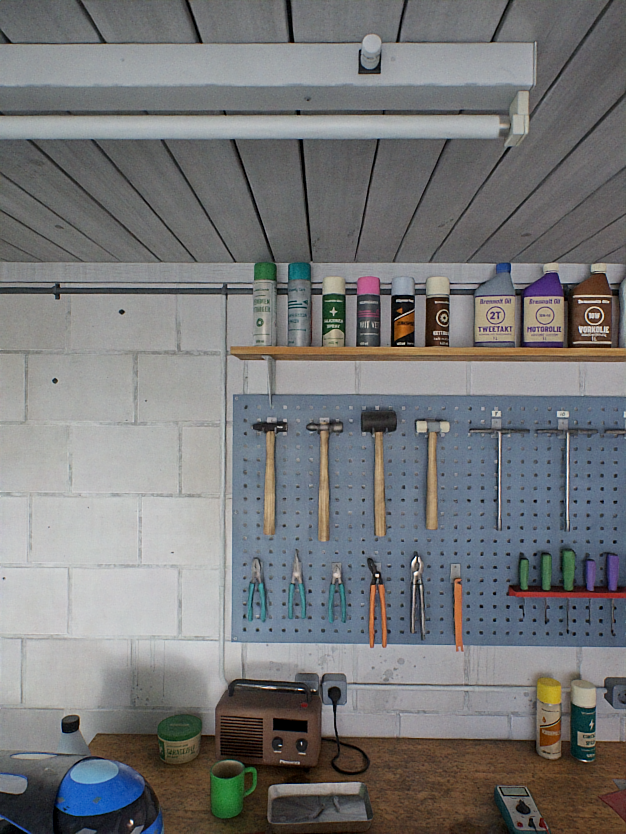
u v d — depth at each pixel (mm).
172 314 1766
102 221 1369
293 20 665
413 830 1367
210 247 1582
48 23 670
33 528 1776
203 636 1774
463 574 1733
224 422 1749
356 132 719
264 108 753
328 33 685
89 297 1769
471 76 695
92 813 1092
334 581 1699
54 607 1776
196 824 1382
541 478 1728
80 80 702
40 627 1777
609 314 1619
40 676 1778
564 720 1753
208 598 1768
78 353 1777
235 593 1744
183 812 1423
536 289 1621
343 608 1688
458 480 1732
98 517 1773
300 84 699
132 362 1769
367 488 1736
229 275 1740
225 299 1748
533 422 1728
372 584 1696
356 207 1266
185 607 1770
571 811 1436
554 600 1729
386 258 1685
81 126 721
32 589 1777
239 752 1597
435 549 1734
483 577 1732
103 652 1774
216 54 700
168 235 1479
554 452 1727
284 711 1585
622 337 1636
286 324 1760
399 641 1737
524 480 1729
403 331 1622
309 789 1469
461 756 1663
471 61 695
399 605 1736
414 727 1760
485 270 1728
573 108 848
